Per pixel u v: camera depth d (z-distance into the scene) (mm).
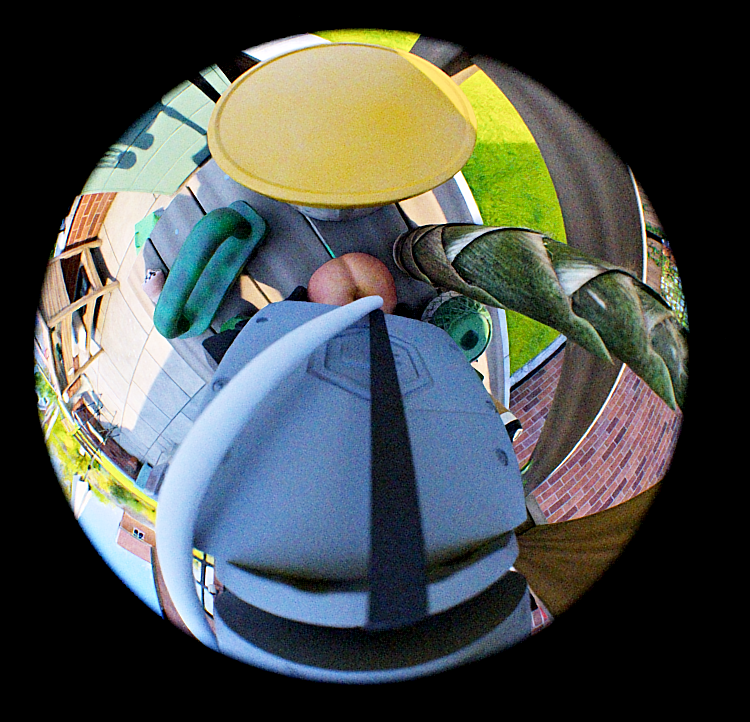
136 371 967
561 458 192
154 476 1078
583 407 130
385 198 68
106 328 689
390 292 145
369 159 58
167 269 146
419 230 133
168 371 1038
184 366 1046
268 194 60
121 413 1154
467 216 166
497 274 64
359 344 68
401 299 212
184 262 87
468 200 423
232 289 177
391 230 172
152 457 1650
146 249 119
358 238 173
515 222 906
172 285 92
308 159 55
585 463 720
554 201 758
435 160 59
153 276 123
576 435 149
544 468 260
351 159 57
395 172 62
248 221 119
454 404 51
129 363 913
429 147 54
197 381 1124
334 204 67
